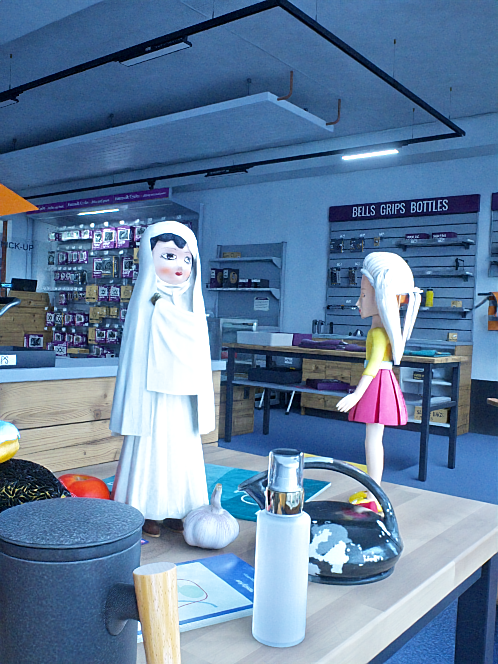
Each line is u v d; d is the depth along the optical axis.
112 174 8.576
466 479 4.086
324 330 6.919
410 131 5.939
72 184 9.133
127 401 0.655
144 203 7.847
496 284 5.789
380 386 0.781
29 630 0.335
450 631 2.028
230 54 4.495
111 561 0.347
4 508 0.566
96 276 9.059
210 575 0.568
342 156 5.831
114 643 0.352
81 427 1.595
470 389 5.923
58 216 9.139
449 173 6.064
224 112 5.072
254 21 3.976
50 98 5.586
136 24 4.083
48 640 0.334
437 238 5.921
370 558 0.570
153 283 0.666
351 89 5.071
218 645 0.458
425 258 6.175
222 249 7.785
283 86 5.072
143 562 0.606
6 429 0.596
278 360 6.917
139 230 8.404
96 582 0.341
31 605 0.334
